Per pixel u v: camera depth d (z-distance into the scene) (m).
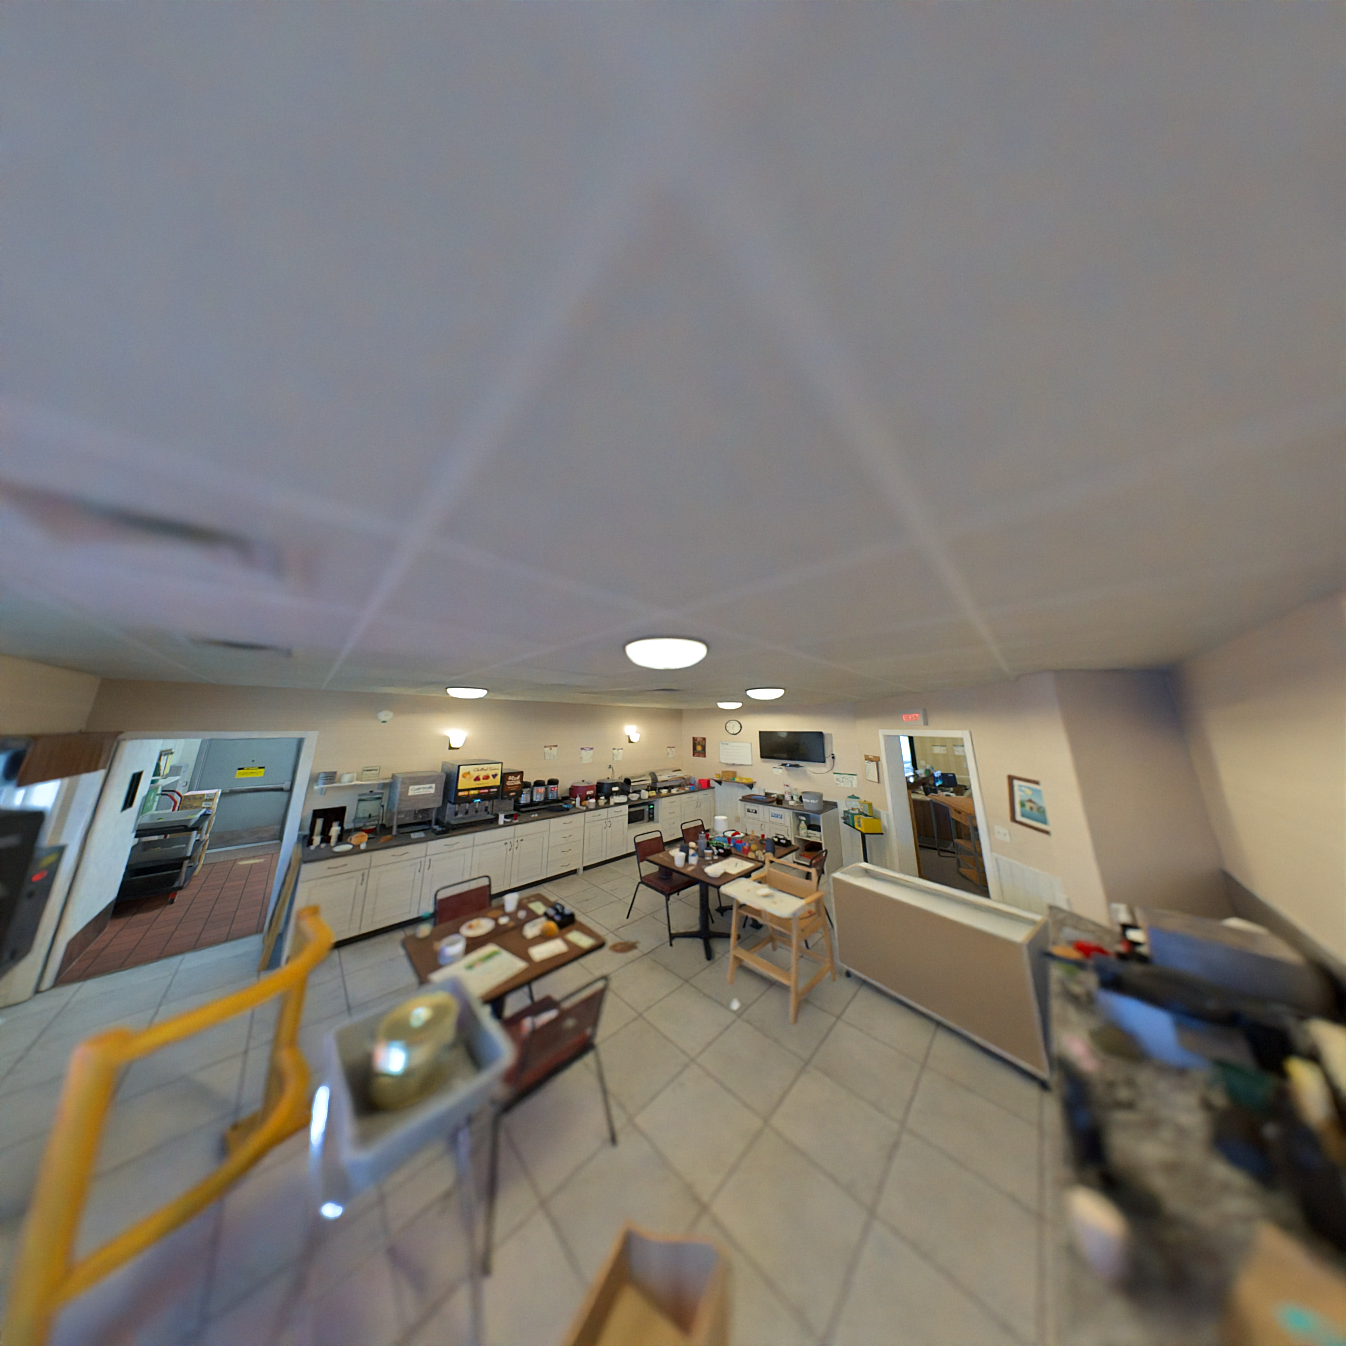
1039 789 2.297
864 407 0.365
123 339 0.306
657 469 0.458
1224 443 0.408
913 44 0.172
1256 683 1.228
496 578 0.798
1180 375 0.333
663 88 0.183
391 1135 0.853
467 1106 0.978
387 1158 0.853
